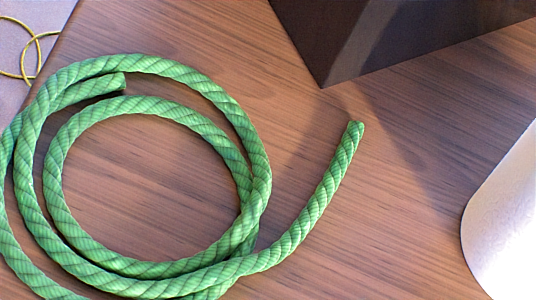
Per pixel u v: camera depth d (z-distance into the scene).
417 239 0.901
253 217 0.854
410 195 0.916
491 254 0.874
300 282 0.865
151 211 0.862
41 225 0.827
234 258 0.838
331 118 0.930
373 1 0.858
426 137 0.942
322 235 0.885
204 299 0.831
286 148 0.909
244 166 0.881
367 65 0.940
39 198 0.847
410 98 0.954
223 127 0.905
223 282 0.839
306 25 0.927
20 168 0.840
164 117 0.897
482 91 0.973
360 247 0.888
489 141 0.954
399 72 0.962
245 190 0.874
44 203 0.846
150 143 0.885
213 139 0.887
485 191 0.884
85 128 0.872
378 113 0.941
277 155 0.905
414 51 0.960
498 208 0.858
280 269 0.866
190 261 0.840
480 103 0.967
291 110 0.924
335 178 0.895
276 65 0.939
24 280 0.811
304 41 0.936
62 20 1.824
